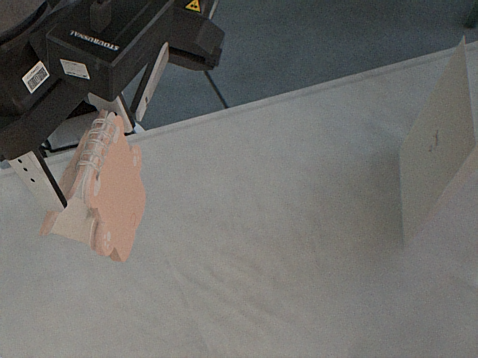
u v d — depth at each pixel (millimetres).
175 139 887
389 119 884
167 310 772
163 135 891
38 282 798
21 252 818
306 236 808
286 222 819
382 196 829
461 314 751
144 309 774
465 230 801
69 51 441
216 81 1952
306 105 903
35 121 511
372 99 901
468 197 822
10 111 510
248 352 743
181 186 852
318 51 1986
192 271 794
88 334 763
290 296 772
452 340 737
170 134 891
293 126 887
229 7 2092
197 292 781
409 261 785
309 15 2057
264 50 1999
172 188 851
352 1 2076
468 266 778
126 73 448
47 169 539
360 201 827
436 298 762
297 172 852
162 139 888
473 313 751
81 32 443
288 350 742
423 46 1974
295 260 794
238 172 857
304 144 872
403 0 2066
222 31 599
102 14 432
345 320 755
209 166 864
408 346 737
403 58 1956
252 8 2084
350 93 908
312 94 911
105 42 437
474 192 825
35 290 793
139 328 763
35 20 499
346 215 819
